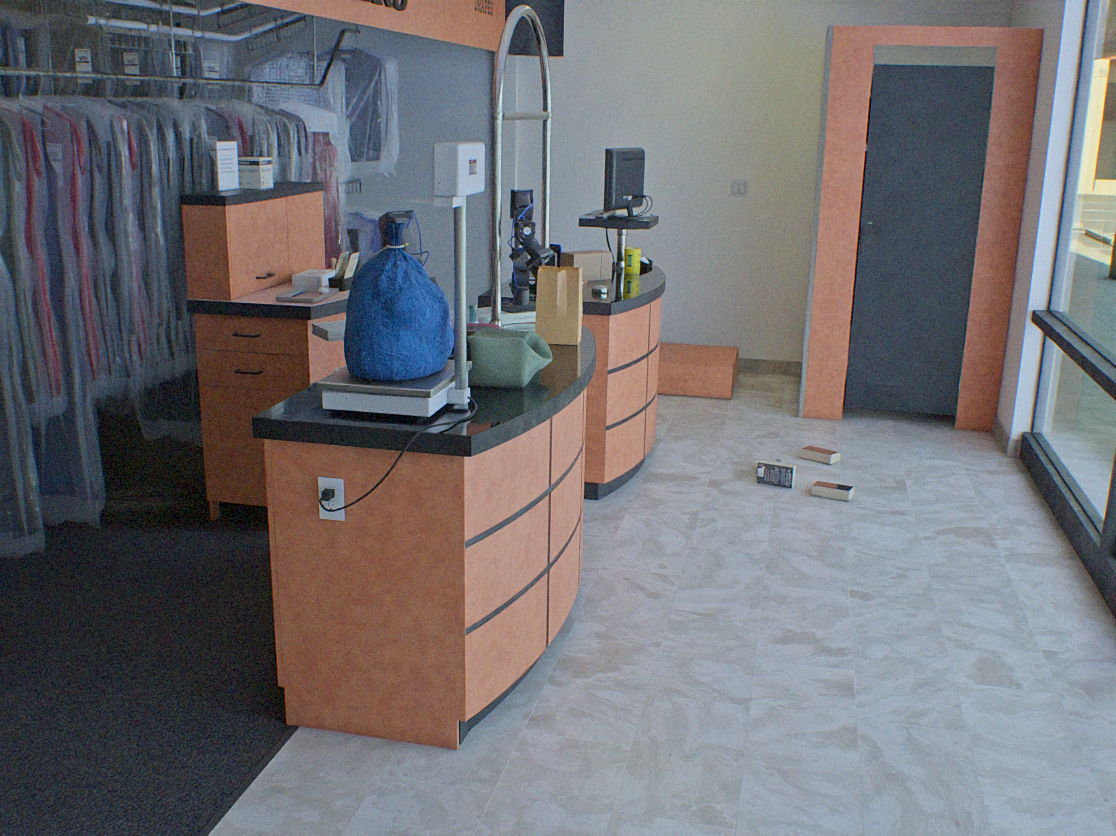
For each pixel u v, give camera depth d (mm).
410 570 2896
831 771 2939
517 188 7543
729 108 7094
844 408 6618
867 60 5817
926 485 5254
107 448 5591
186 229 4303
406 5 5251
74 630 3645
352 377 2934
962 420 6193
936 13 6663
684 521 4738
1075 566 4320
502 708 3228
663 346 7251
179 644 3568
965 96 5757
